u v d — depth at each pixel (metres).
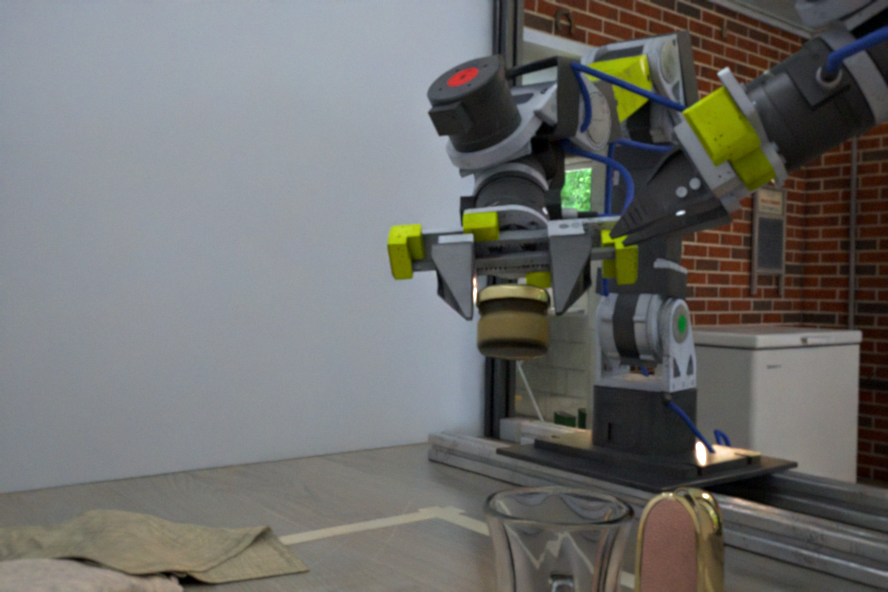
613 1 3.985
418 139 1.077
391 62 1.050
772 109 0.452
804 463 3.872
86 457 0.844
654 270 0.813
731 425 3.684
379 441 1.052
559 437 0.894
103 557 0.524
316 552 0.644
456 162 0.633
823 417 3.973
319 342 0.998
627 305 0.818
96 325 0.847
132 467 0.871
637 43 0.824
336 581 0.583
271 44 0.953
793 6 4.680
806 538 0.632
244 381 0.943
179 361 0.898
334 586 0.573
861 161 4.886
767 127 0.453
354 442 1.030
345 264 1.017
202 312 0.912
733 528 0.685
